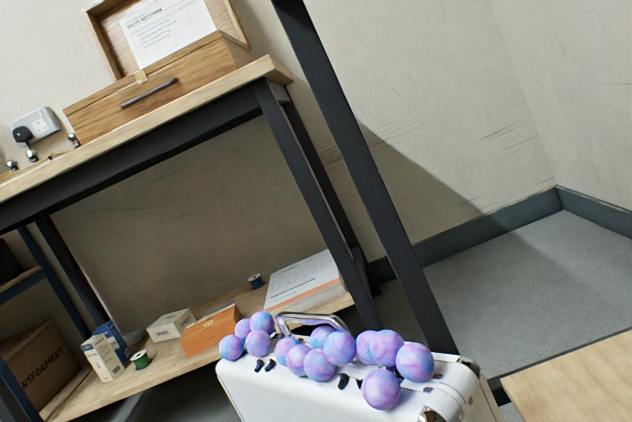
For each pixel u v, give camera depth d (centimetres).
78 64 149.2
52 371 153.4
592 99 110.1
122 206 158.7
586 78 108.7
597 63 102.0
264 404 60.9
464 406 41.3
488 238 155.1
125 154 97.4
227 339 65.7
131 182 156.8
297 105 149.4
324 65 55.7
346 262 100.2
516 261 134.2
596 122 112.8
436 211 155.2
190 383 153.3
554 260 125.7
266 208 157.0
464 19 142.2
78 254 163.0
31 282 151.1
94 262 163.4
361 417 45.1
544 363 62.3
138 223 159.8
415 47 144.4
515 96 146.5
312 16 143.6
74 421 165.8
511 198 153.4
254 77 89.8
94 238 161.5
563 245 131.0
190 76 104.0
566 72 116.1
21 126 148.6
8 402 112.0
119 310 167.0
